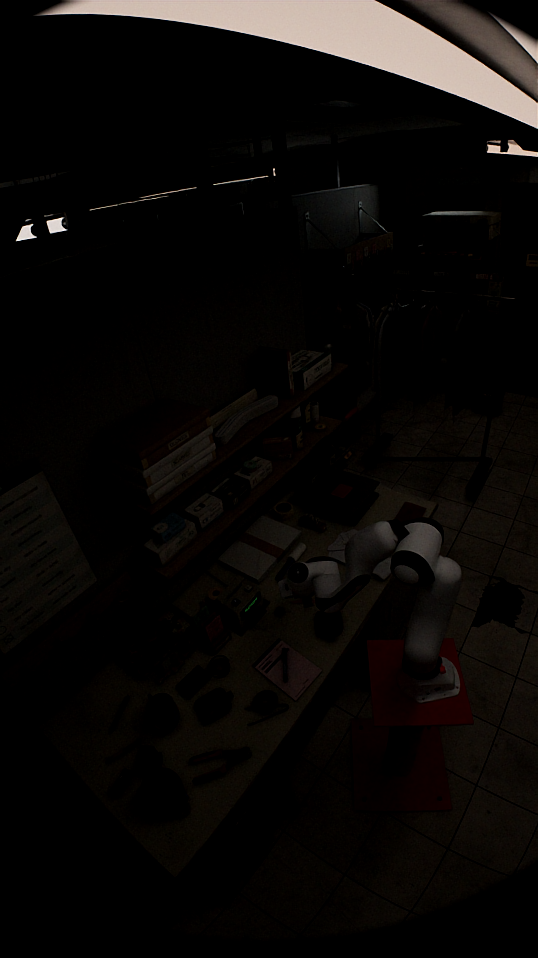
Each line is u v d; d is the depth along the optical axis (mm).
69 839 1795
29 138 1716
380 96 415
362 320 3917
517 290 4401
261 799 1442
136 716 1465
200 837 1126
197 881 1221
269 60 277
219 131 2606
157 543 1578
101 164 3379
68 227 1234
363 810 1806
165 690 1542
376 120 2961
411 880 1532
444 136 3986
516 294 4428
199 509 1704
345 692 2320
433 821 1726
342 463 2099
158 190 2961
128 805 1215
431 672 1388
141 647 1695
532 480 3587
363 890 1530
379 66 248
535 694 2131
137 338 1408
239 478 1897
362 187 4286
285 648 1613
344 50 208
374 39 210
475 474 3553
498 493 3512
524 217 4003
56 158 2410
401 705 1437
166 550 1562
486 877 1466
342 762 2013
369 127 3396
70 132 1749
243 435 1647
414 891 1488
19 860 1684
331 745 2090
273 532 2137
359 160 4652
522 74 467
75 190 3200
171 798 1184
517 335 4625
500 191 3953
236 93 1589
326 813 1826
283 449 2035
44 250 2291
